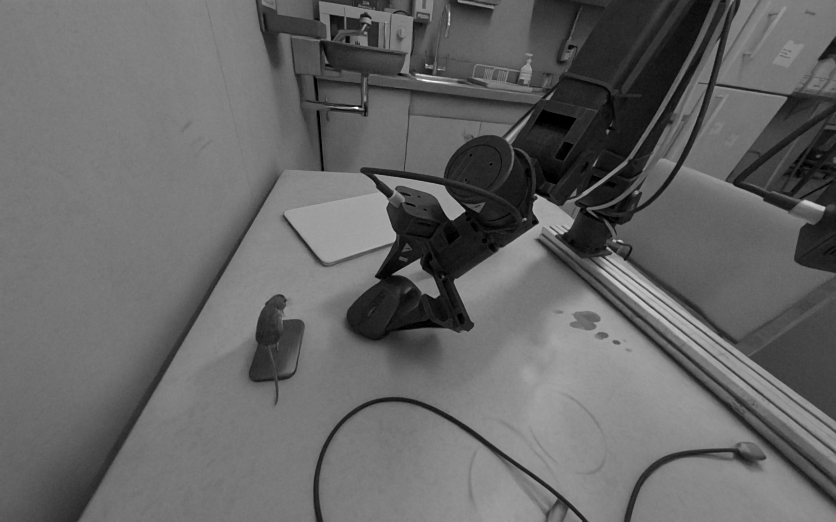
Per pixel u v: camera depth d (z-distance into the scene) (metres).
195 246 0.362
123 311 0.250
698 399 0.324
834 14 1.542
